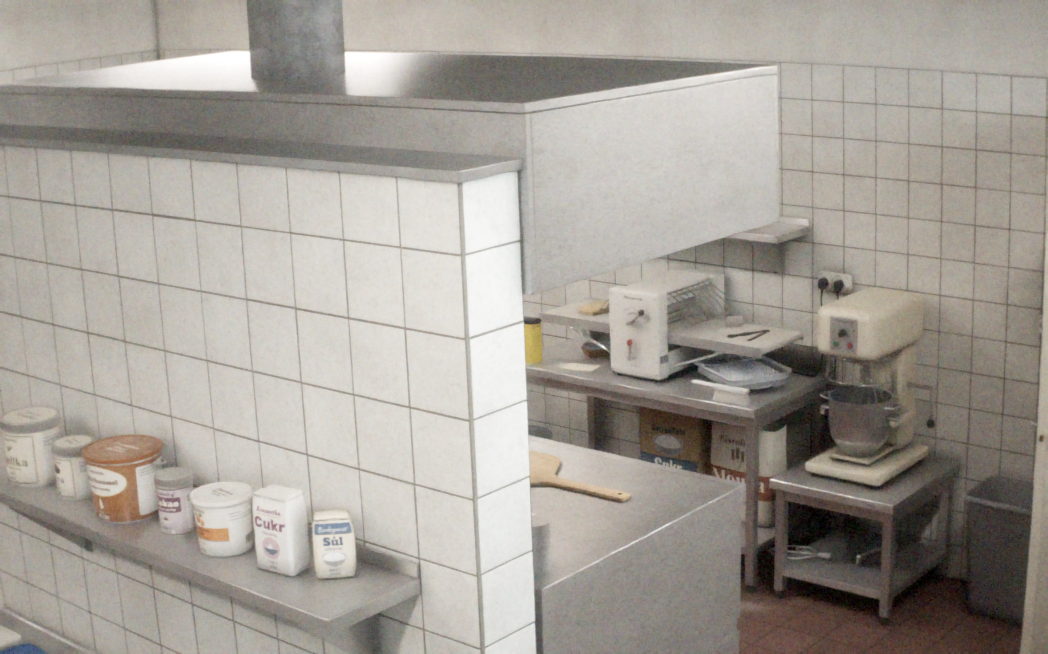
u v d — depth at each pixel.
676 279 6.732
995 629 5.891
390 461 2.977
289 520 2.991
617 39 6.948
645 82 3.072
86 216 3.483
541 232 2.860
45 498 3.497
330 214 2.936
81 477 3.471
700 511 3.439
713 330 6.566
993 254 5.968
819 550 6.423
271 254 3.075
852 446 6.068
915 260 6.207
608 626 3.234
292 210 3.005
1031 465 6.048
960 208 6.020
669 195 3.148
